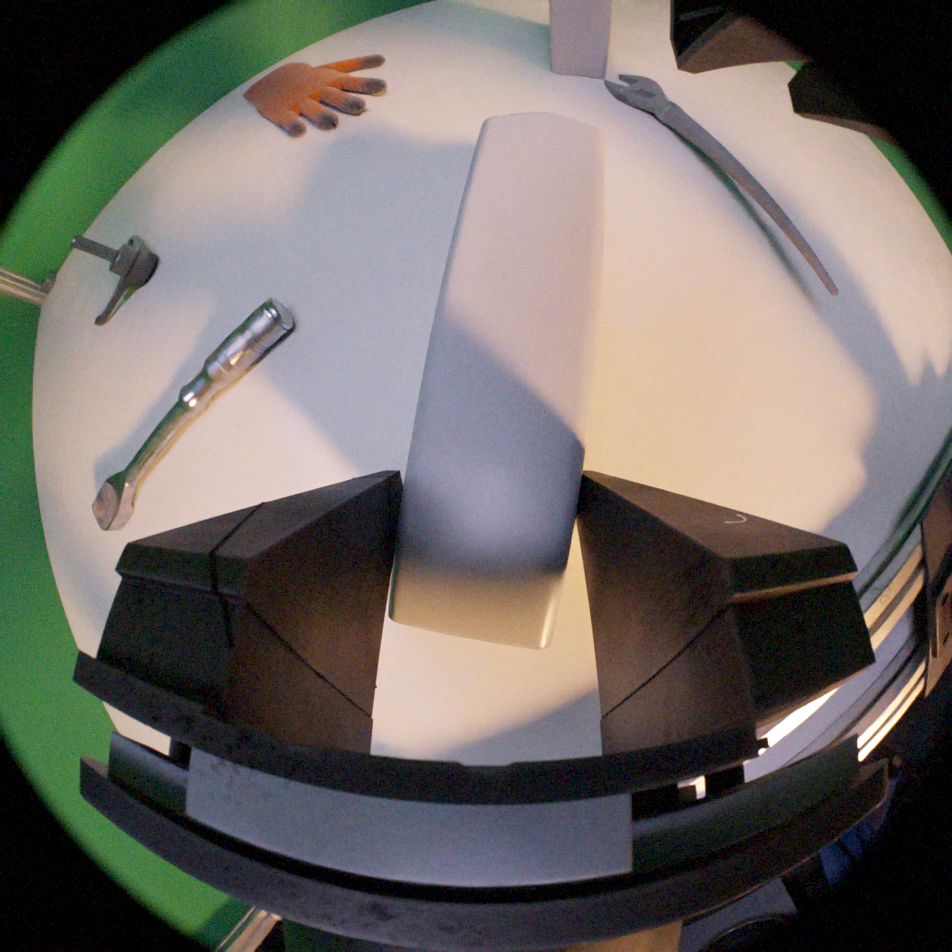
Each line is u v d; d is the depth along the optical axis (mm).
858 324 200
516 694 225
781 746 198
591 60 204
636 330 223
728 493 214
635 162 225
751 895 828
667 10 218
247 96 264
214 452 254
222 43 180
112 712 274
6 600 188
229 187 268
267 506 73
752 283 213
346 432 241
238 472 250
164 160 296
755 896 797
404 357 239
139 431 267
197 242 268
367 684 87
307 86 242
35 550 270
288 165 260
